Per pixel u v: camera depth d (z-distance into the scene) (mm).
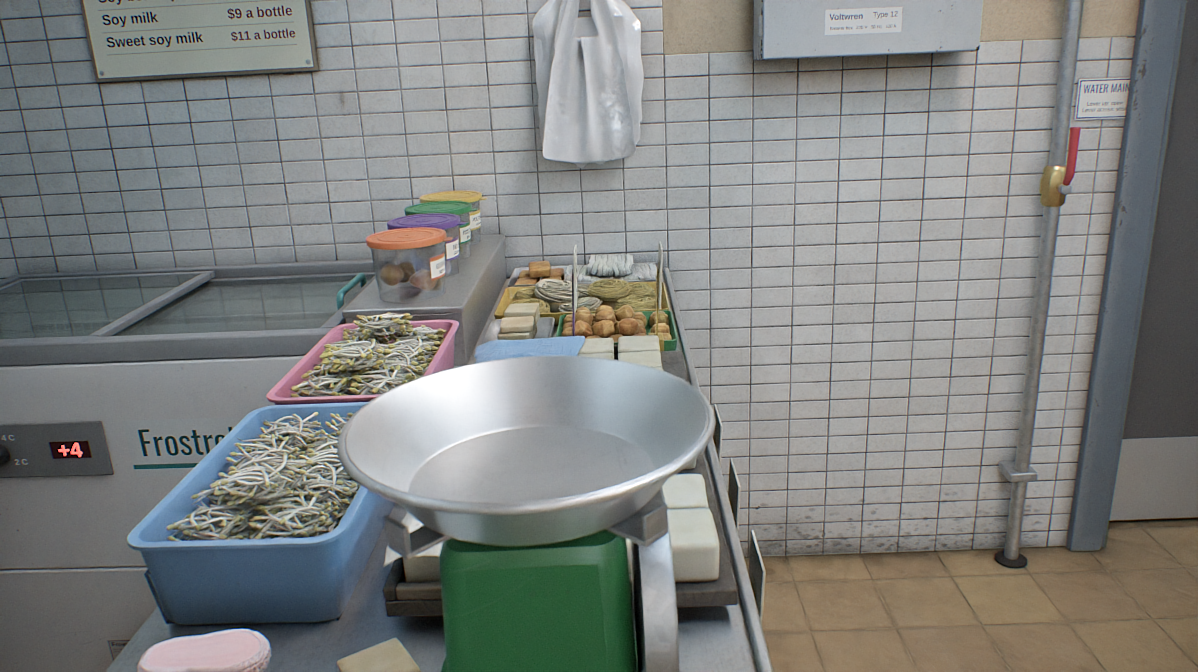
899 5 1805
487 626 588
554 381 722
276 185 2063
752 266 2105
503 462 650
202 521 857
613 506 529
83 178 2064
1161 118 1955
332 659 788
